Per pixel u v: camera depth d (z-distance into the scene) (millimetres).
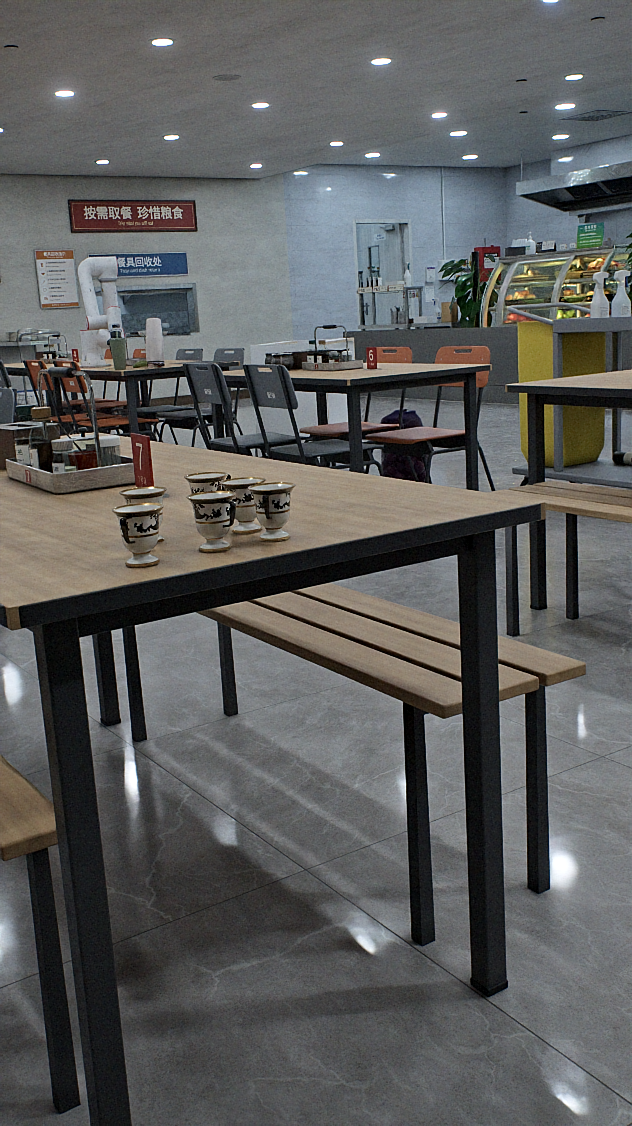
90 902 1262
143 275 12592
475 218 15142
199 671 3252
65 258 12066
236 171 12453
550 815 2225
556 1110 1427
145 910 1960
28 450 1981
